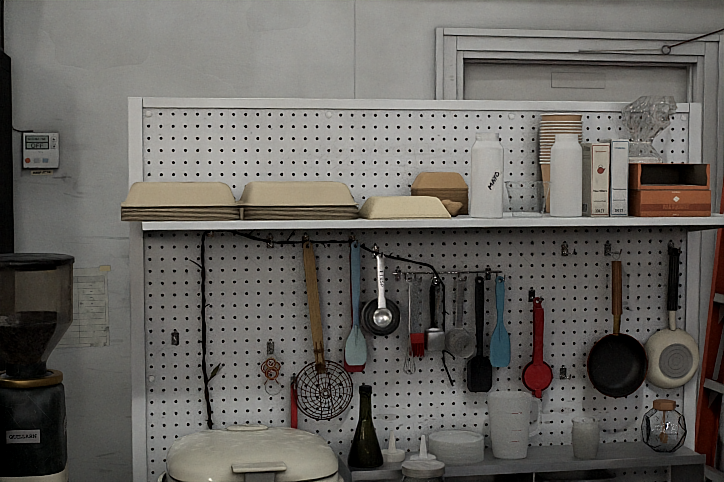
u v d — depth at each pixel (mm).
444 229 2703
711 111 4572
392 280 2690
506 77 4503
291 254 2646
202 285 2603
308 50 4302
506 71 4502
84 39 4164
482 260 2723
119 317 4250
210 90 4251
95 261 4222
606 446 2761
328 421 2686
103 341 4244
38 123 4156
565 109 2727
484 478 2733
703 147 4579
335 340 2677
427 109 2673
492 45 4406
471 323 2728
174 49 4220
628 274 2832
